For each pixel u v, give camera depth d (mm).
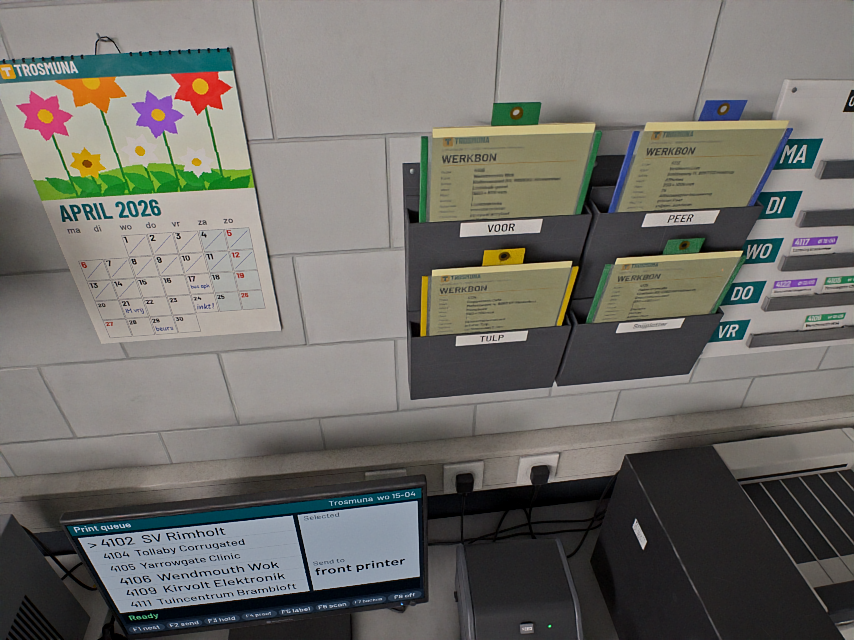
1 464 1015
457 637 1028
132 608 869
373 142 758
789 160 840
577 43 715
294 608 928
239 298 868
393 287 899
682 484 890
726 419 1163
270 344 934
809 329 1057
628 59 735
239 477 1041
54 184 727
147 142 713
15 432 974
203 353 927
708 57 746
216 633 1031
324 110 725
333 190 791
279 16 654
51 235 773
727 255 824
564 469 1153
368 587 925
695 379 1122
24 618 839
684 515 840
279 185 776
